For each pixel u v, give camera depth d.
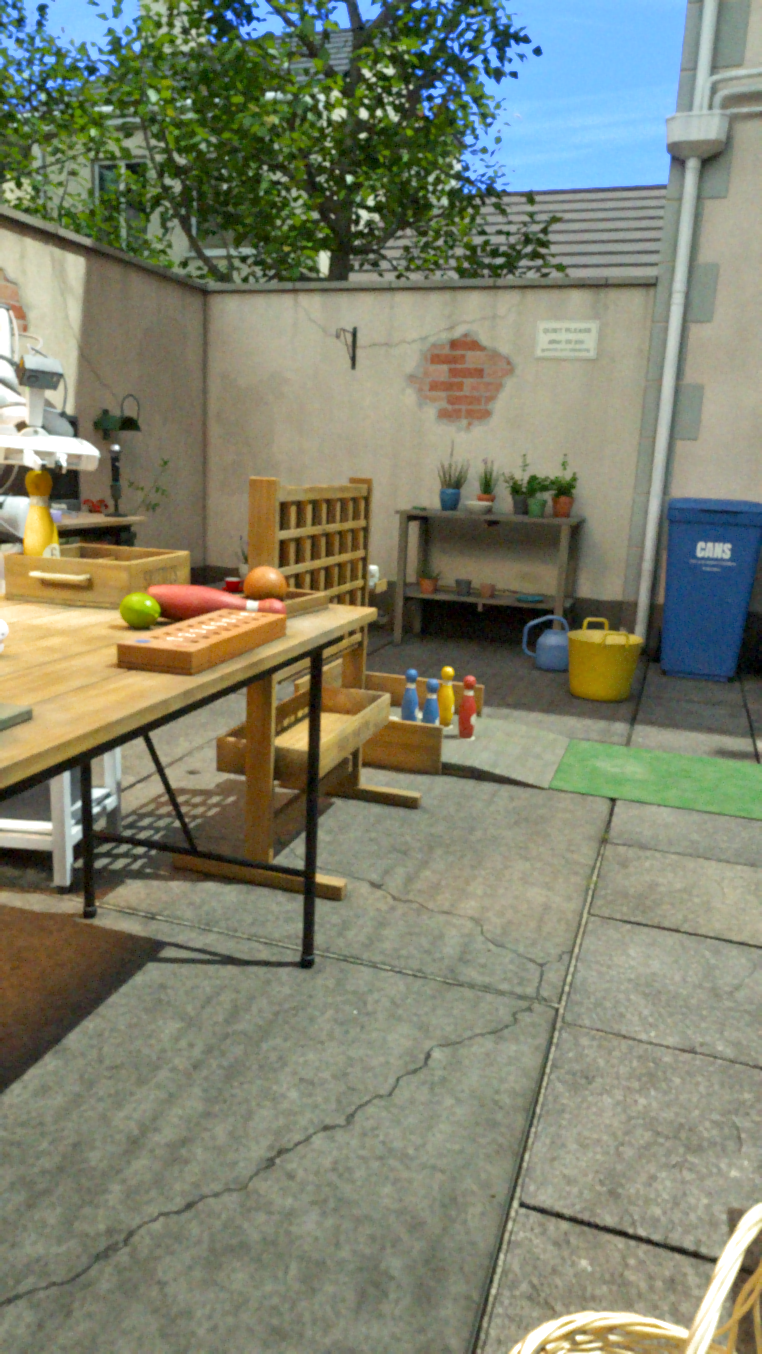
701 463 5.031
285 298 5.588
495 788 3.026
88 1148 1.392
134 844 1.991
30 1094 1.501
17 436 1.626
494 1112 1.506
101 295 4.783
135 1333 1.102
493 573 5.524
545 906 2.226
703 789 3.085
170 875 2.302
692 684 4.648
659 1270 1.222
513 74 7.641
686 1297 1.183
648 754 3.442
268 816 2.233
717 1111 1.532
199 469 5.930
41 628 1.474
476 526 5.499
